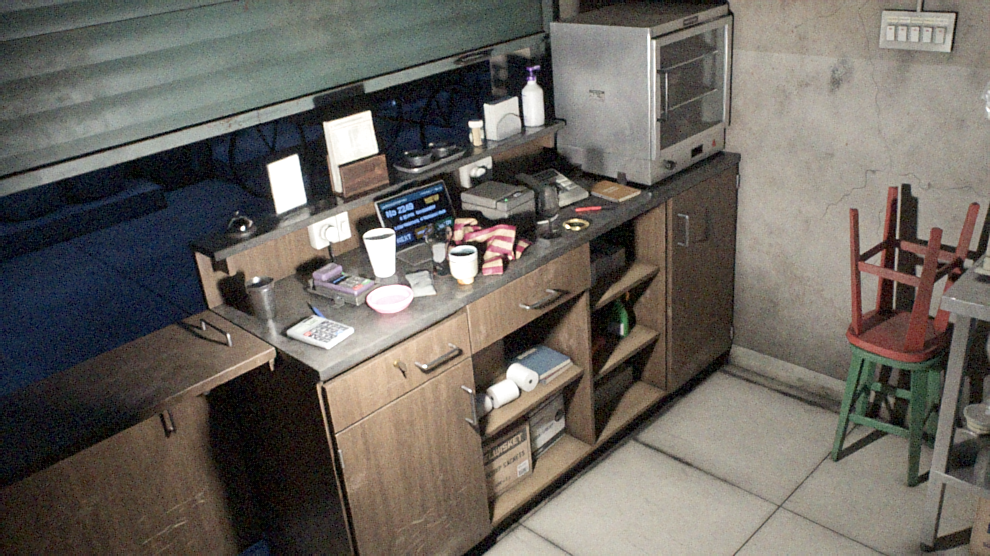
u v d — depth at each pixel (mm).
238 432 2519
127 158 2214
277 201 2356
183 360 2089
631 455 3054
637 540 2668
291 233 2469
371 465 2190
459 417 2390
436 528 2438
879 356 2671
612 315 3105
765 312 3329
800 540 2607
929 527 2477
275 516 2573
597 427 3061
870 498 2746
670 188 2882
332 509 2231
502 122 2868
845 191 2913
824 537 2609
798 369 3312
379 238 2454
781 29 2867
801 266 3140
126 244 5457
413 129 7406
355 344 2085
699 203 3033
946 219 2704
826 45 2778
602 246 3080
